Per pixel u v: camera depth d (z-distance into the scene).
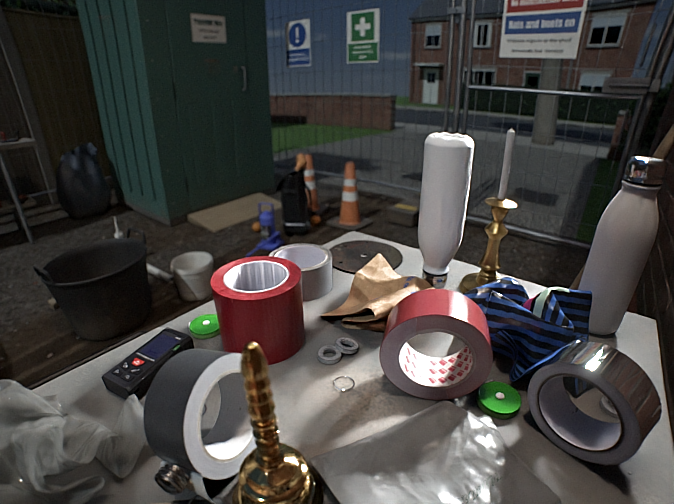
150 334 0.507
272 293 0.422
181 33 2.342
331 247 0.770
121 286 1.429
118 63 2.437
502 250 2.291
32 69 3.002
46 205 3.410
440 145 0.497
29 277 2.010
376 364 0.454
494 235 0.551
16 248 2.418
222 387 0.356
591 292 0.439
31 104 3.054
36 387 0.431
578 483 0.291
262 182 3.342
